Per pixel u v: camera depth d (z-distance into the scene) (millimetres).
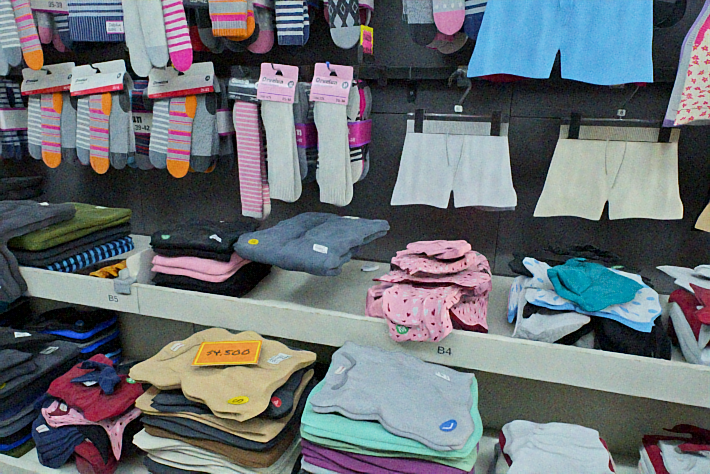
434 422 784
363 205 1460
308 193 1501
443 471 766
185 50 1198
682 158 1193
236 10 1170
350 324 1012
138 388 1057
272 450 874
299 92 1250
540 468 840
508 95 1266
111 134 1370
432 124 1206
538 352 913
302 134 1263
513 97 1264
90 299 1201
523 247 1359
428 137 1219
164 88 1322
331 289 1286
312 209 1511
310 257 1042
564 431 931
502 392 1173
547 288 992
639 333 905
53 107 1460
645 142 1087
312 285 1311
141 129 1443
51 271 1231
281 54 1407
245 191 1380
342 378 878
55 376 1159
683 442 989
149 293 1143
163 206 1667
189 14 1324
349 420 807
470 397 856
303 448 843
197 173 1594
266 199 1387
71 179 1748
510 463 864
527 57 1000
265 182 1377
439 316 926
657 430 1091
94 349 1353
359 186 1448
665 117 1023
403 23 1291
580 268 1024
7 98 1608
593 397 1113
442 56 1286
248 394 864
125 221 1538
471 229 1387
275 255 1067
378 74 1309
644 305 930
